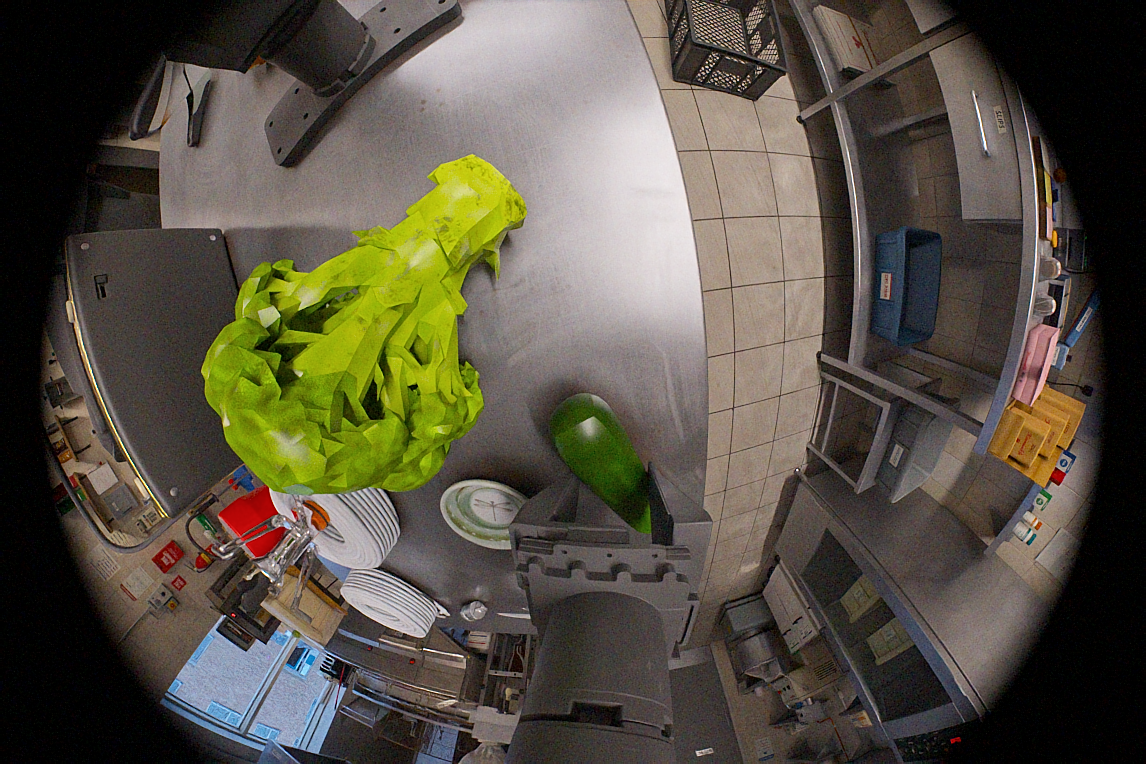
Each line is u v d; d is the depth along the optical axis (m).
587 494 0.228
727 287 0.991
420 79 0.105
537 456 0.212
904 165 0.484
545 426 0.201
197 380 0.104
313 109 0.095
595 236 0.152
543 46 0.100
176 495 0.068
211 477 0.101
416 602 0.295
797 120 0.664
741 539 1.610
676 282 0.161
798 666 1.221
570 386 0.189
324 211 0.137
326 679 1.510
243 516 0.166
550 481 0.222
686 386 0.188
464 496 0.220
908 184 0.515
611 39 0.097
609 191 0.141
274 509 0.209
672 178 0.136
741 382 1.145
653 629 0.081
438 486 0.229
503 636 2.138
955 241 0.440
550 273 0.161
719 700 1.894
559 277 0.162
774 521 1.552
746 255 0.934
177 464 0.075
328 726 1.059
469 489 0.216
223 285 0.132
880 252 0.635
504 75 0.109
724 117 0.715
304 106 0.092
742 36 0.518
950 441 0.609
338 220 0.141
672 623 0.094
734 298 1.004
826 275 0.935
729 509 1.471
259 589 0.609
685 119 0.736
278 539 0.203
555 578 0.100
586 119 0.123
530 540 0.115
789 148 0.731
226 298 0.136
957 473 0.549
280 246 0.143
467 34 0.092
